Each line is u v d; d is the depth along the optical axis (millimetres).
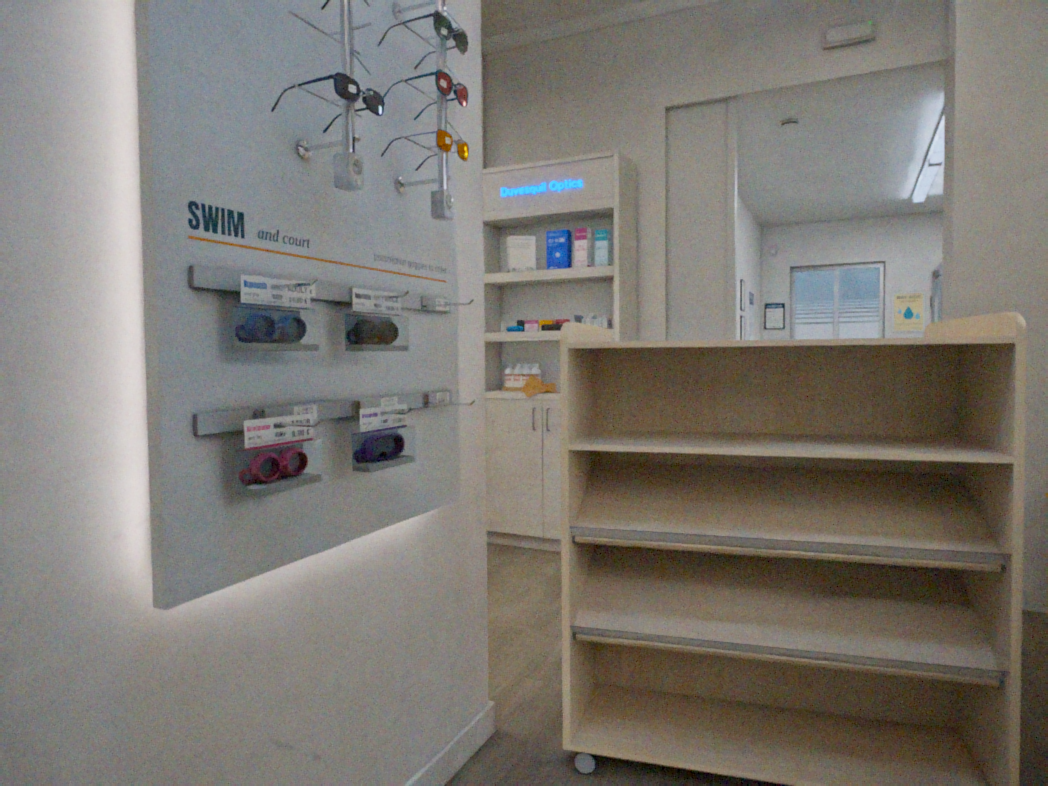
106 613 1029
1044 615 3022
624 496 2040
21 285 920
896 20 3485
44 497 948
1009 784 1599
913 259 7468
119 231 1042
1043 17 2983
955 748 1865
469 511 2002
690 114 3996
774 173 5754
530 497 4093
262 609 1301
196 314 1062
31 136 930
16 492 917
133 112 1061
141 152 1004
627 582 2069
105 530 1026
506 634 2870
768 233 8109
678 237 4053
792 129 4625
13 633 915
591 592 2052
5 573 905
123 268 1048
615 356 2196
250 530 1161
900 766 1786
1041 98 2996
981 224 3109
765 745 1888
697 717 2036
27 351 928
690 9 3930
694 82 3936
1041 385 3034
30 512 932
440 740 1870
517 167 4052
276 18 1204
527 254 4148
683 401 2141
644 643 1864
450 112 1724
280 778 1346
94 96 1007
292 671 1372
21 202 919
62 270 968
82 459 995
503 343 4515
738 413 2095
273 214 1202
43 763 950
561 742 2066
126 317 1053
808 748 1872
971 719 1839
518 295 4454
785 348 2050
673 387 2148
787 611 1893
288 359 1236
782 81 3730
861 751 1855
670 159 4057
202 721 1183
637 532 1892
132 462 1064
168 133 1017
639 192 4100
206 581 1083
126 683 1058
